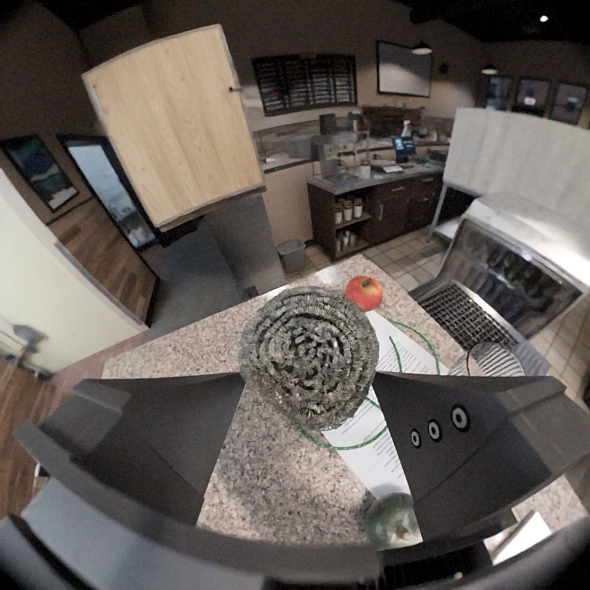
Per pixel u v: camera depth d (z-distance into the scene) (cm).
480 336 41.6
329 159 145.7
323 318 10.3
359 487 16.0
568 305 41.6
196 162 83.9
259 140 332.8
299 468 19.0
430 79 299.3
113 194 287.6
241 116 77.2
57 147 96.8
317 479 17.7
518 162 75.2
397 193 161.0
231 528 14.4
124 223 334.3
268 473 19.0
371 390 24.0
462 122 97.0
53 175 93.2
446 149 179.6
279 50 219.7
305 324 9.9
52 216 93.3
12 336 112.0
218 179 93.0
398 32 212.1
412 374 7.6
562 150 44.6
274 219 194.3
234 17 159.7
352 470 17.6
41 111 71.9
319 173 174.1
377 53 245.5
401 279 169.3
